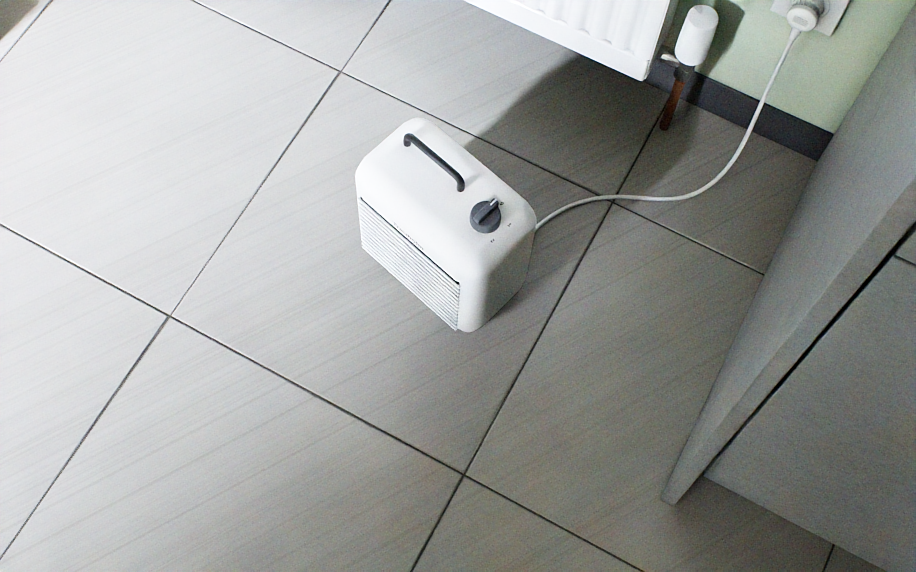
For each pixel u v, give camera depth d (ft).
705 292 5.125
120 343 4.948
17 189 5.246
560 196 5.306
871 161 3.183
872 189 2.856
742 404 3.574
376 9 5.717
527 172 5.354
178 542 4.605
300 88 5.512
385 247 4.832
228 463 4.744
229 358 4.934
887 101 3.564
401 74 5.561
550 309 5.070
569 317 5.057
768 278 4.823
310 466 4.748
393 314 5.039
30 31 5.607
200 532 4.624
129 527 4.625
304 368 4.924
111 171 5.297
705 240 5.233
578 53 5.640
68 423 4.796
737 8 4.861
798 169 5.401
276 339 4.976
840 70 4.860
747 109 5.357
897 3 4.408
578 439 4.827
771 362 3.249
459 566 4.596
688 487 4.437
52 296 5.030
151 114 5.430
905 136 2.734
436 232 4.407
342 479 4.729
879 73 4.388
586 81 5.573
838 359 3.047
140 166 5.312
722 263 5.187
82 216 5.198
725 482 4.196
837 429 3.390
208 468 4.733
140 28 5.632
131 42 5.596
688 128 5.479
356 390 4.890
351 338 4.987
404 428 4.826
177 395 4.860
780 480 3.924
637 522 4.688
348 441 4.796
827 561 4.650
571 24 4.977
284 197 5.265
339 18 5.688
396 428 4.825
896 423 3.180
